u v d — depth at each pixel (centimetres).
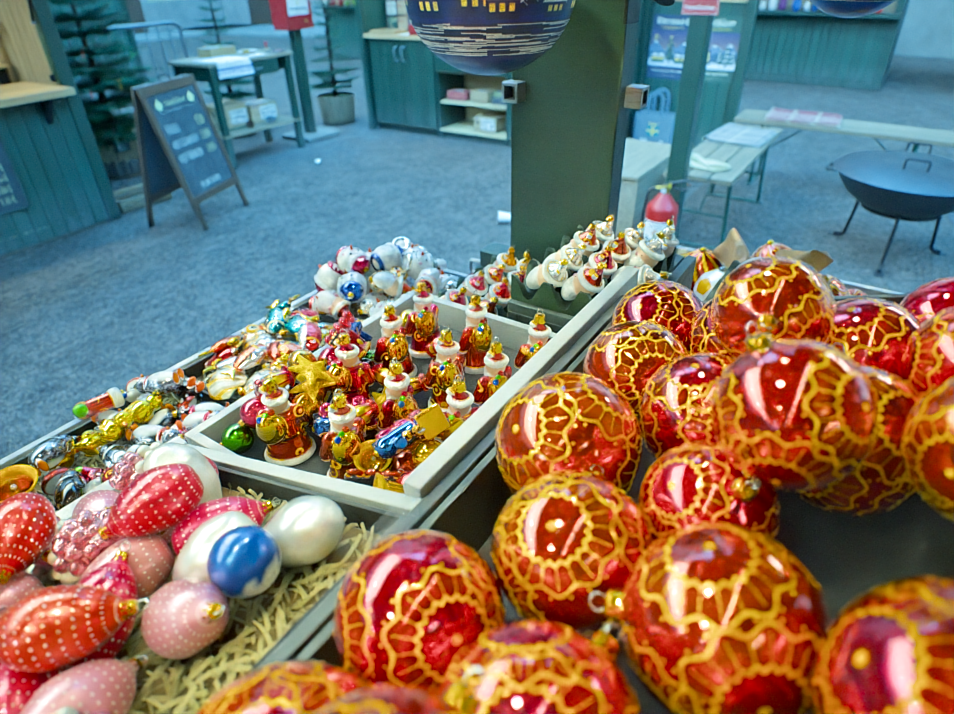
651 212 295.5
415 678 20.8
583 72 70.5
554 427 28.9
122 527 32.0
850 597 23.8
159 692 26.6
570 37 69.4
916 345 26.4
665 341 35.8
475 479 32.5
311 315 81.9
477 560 23.7
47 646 24.4
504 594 24.7
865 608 15.5
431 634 20.9
